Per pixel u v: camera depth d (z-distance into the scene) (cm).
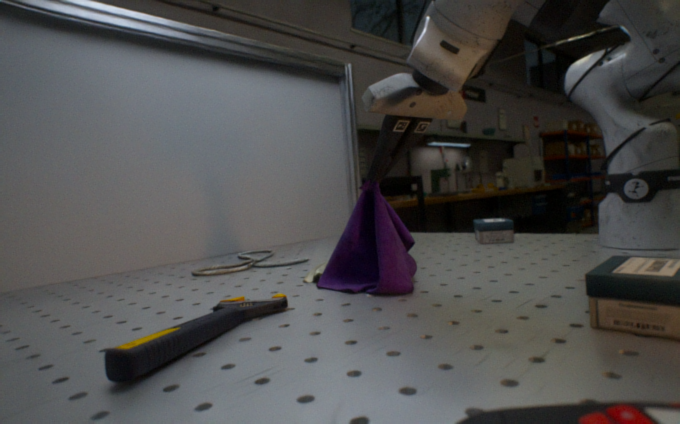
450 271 71.9
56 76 93.1
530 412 20.6
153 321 54.5
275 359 38.3
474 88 613.4
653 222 78.0
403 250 64.8
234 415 28.7
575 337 38.0
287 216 135.8
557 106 850.2
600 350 34.8
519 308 48.0
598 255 76.3
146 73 106.6
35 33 91.0
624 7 77.1
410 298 55.9
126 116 102.9
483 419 20.7
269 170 131.6
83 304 68.1
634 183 79.2
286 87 137.6
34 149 89.8
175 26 108.2
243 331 47.3
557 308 47.0
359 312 51.2
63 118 93.7
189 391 33.0
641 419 19.4
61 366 40.8
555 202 672.6
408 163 494.4
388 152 60.2
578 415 20.1
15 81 88.3
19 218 87.6
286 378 34.0
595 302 39.8
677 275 37.0
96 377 37.3
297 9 387.6
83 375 38.0
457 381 31.2
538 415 20.3
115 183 100.6
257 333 46.2
